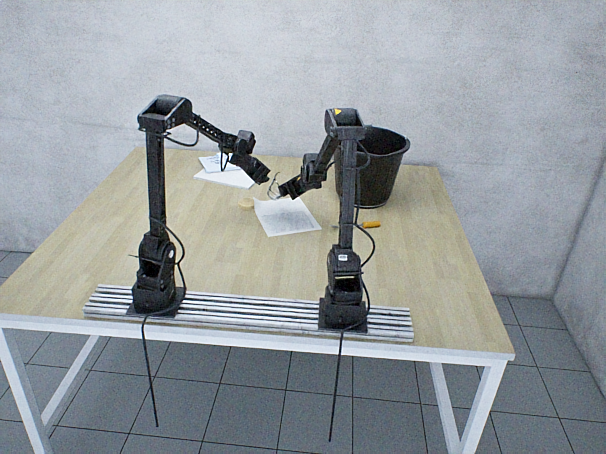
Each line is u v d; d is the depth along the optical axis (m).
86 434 1.984
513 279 2.830
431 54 2.255
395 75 2.316
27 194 2.823
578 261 2.606
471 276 1.687
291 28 2.251
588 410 2.208
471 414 1.560
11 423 2.011
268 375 2.294
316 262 1.715
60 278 1.570
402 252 1.796
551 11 2.126
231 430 2.032
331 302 1.372
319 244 1.816
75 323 1.420
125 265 1.647
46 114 2.566
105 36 2.340
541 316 2.755
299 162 2.459
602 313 2.342
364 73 2.323
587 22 2.135
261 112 2.461
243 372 2.302
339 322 1.390
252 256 1.728
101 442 1.957
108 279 1.578
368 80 2.338
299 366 2.351
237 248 1.767
